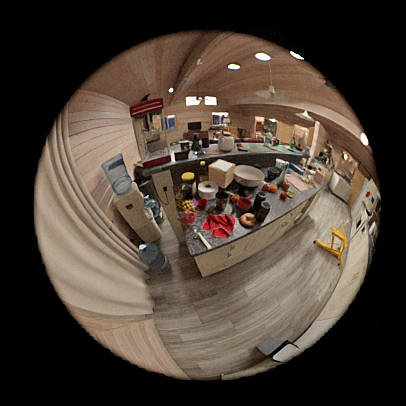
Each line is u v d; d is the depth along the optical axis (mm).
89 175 544
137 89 935
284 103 2318
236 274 1132
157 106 459
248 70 1573
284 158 1147
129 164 1625
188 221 543
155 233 1394
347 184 1422
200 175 771
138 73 455
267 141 1128
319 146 1731
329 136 1600
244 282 1046
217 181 765
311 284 752
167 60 473
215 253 625
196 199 750
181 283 1070
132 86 712
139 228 1182
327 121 1236
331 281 572
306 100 1304
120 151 1243
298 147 1306
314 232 1366
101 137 666
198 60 525
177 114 5215
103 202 756
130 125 1633
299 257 1126
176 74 1247
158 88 1576
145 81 833
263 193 608
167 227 1680
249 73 1747
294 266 1052
